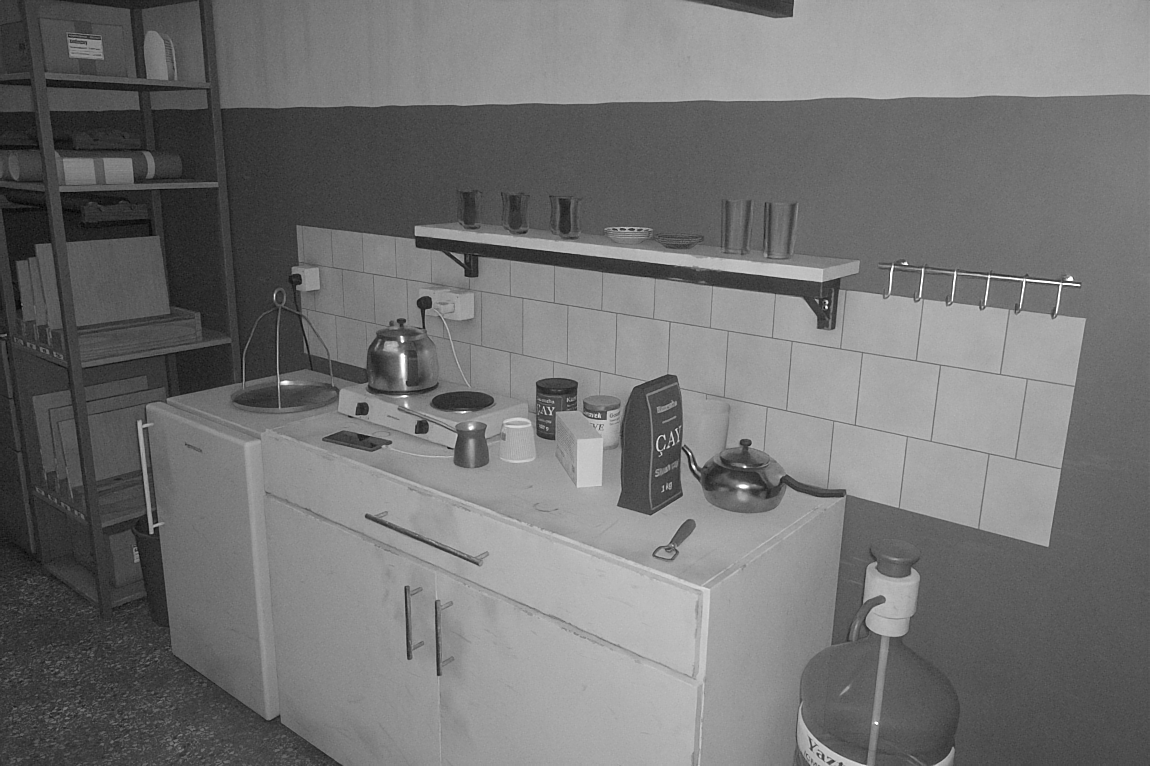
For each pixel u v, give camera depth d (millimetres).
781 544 1648
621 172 2070
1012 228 1574
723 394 2000
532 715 1761
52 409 3059
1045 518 1622
